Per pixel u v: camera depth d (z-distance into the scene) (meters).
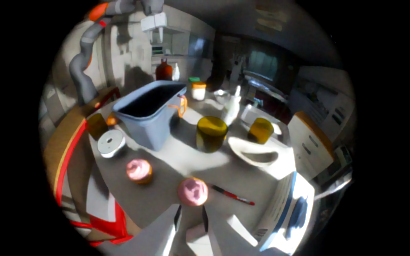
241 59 1.479
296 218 0.060
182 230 0.114
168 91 0.310
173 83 0.296
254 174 0.225
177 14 1.035
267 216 0.115
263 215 0.130
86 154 0.771
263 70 3.225
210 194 0.184
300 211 0.065
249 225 0.119
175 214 0.054
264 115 0.464
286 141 0.329
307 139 0.596
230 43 3.299
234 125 0.381
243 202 0.167
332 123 0.574
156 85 0.296
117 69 0.953
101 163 0.178
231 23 1.848
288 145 0.298
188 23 1.401
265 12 0.582
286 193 0.124
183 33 1.706
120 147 0.203
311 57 1.079
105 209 0.313
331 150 0.320
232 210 0.153
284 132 0.386
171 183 0.194
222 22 1.932
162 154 0.249
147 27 0.262
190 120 0.372
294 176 0.145
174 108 0.275
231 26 2.116
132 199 0.142
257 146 0.258
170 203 0.158
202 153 0.268
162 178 0.199
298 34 0.640
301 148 0.670
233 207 0.159
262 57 2.899
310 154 0.532
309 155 0.560
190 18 1.319
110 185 0.146
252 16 1.010
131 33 0.750
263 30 1.416
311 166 0.513
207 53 2.730
